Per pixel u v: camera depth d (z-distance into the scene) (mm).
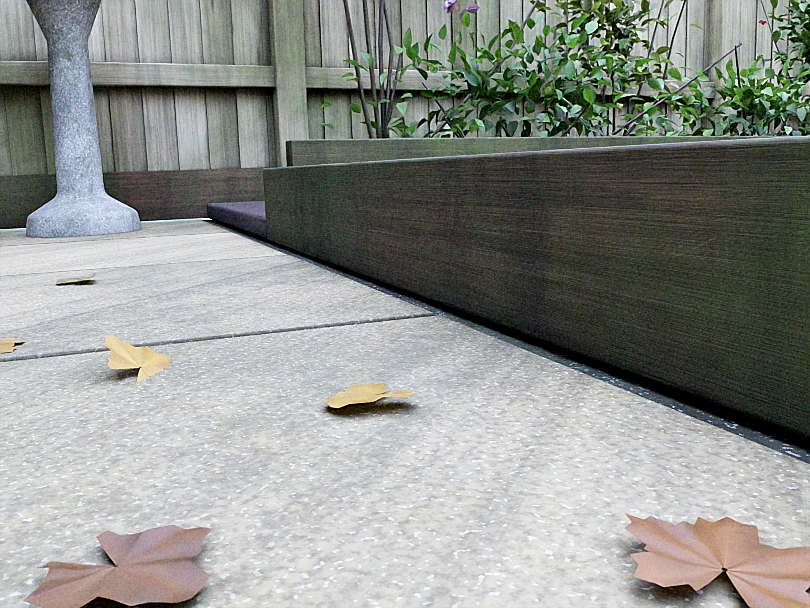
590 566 258
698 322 427
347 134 2614
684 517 291
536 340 623
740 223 391
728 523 274
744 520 287
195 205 2450
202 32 2375
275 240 1475
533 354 553
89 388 496
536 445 373
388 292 890
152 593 236
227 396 471
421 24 2652
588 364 543
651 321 465
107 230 1897
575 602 237
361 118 2620
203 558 271
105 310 791
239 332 661
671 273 444
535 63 2844
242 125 2470
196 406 452
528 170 582
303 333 649
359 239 986
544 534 282
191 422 423
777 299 373
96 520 303
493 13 2748
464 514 301
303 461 361
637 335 479
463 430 398
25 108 2223
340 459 362
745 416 421
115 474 350
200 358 571
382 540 281
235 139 2474
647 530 261
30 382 515
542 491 320
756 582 235
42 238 1832
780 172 364
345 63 2572
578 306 537
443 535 284
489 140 1660
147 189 2386
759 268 382
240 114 2461
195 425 417
